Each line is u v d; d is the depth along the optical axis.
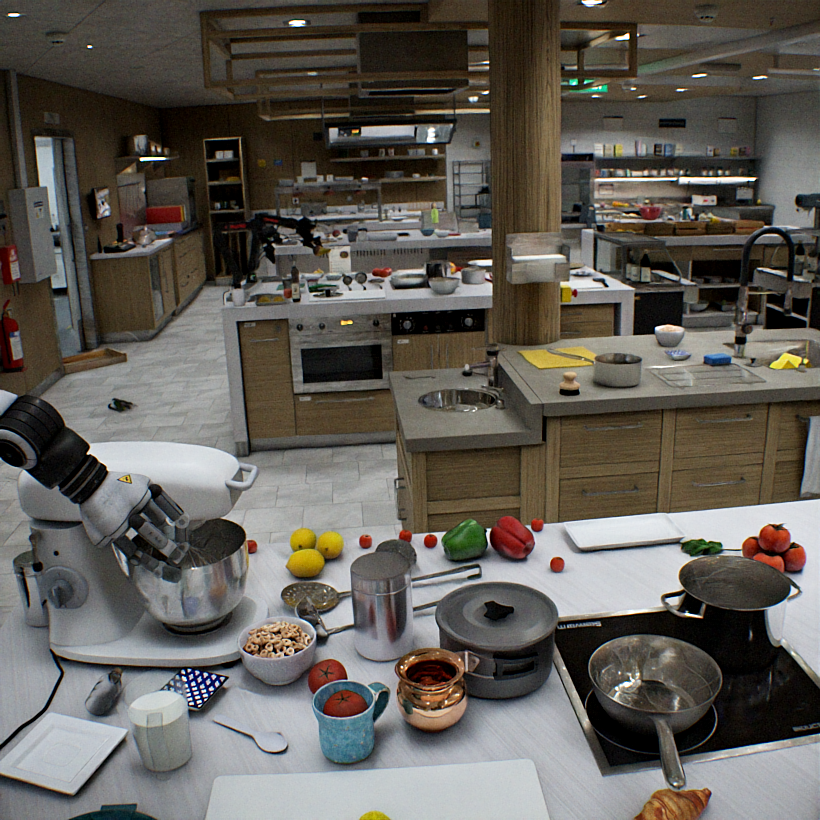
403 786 1.082
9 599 3.383
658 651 1.294
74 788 1.069
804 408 2.992
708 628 1.311
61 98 7.210
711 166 12.497
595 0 3.777
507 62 3.352
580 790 1.076
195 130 11.650
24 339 6.206
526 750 1.161
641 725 1.138
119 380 6.869
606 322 5.009
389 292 5.052
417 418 3.051
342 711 1.131
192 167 11.798
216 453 1.398
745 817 1.002
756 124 12.349
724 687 1.268
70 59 5.684
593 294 4.920
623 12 4.134
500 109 3.434
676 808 0.982
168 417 5.824
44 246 6.339
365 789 1.078
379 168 12.062
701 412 2.942
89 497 0.957
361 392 4.991
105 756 1.136
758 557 1.588
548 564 1.703
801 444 3.034
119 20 4.330
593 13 4.174
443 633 1.287
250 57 5.338
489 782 1.084
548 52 3.335
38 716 1.241
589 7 3.991
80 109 7.791
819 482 3.016
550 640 1.290
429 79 4.693
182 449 1.391
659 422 2.937
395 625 1.374
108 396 6.405
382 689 1.191
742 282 3.263
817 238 5.921
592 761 1.130
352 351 5.374
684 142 12.352
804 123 10.979
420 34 4.614
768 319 6.076
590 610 1.523
